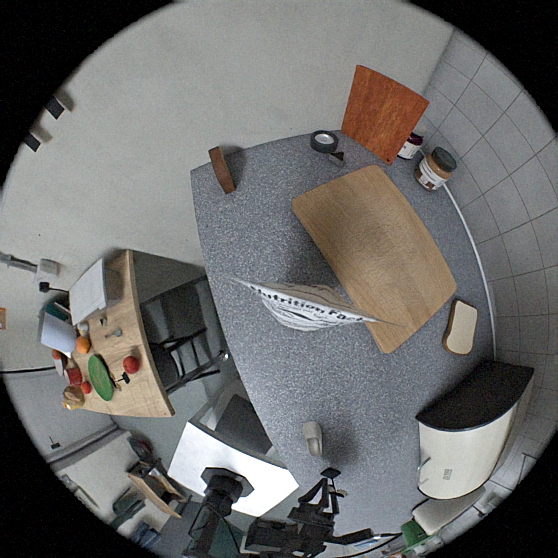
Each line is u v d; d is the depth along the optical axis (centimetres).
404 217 31.4
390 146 30.8
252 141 35.1
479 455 11.5
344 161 35.6
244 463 43.3
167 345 118.1
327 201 31.7
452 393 27.1
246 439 80.0
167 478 95.3
